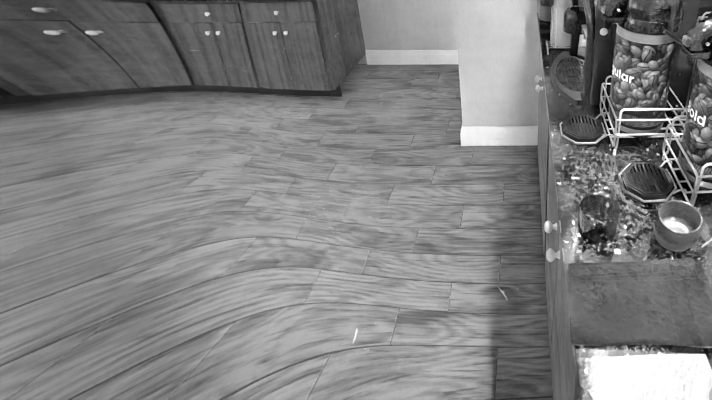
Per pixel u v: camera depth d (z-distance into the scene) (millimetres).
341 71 2956
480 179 2161
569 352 678
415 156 2331
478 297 1499
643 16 908
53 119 2660
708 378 524
